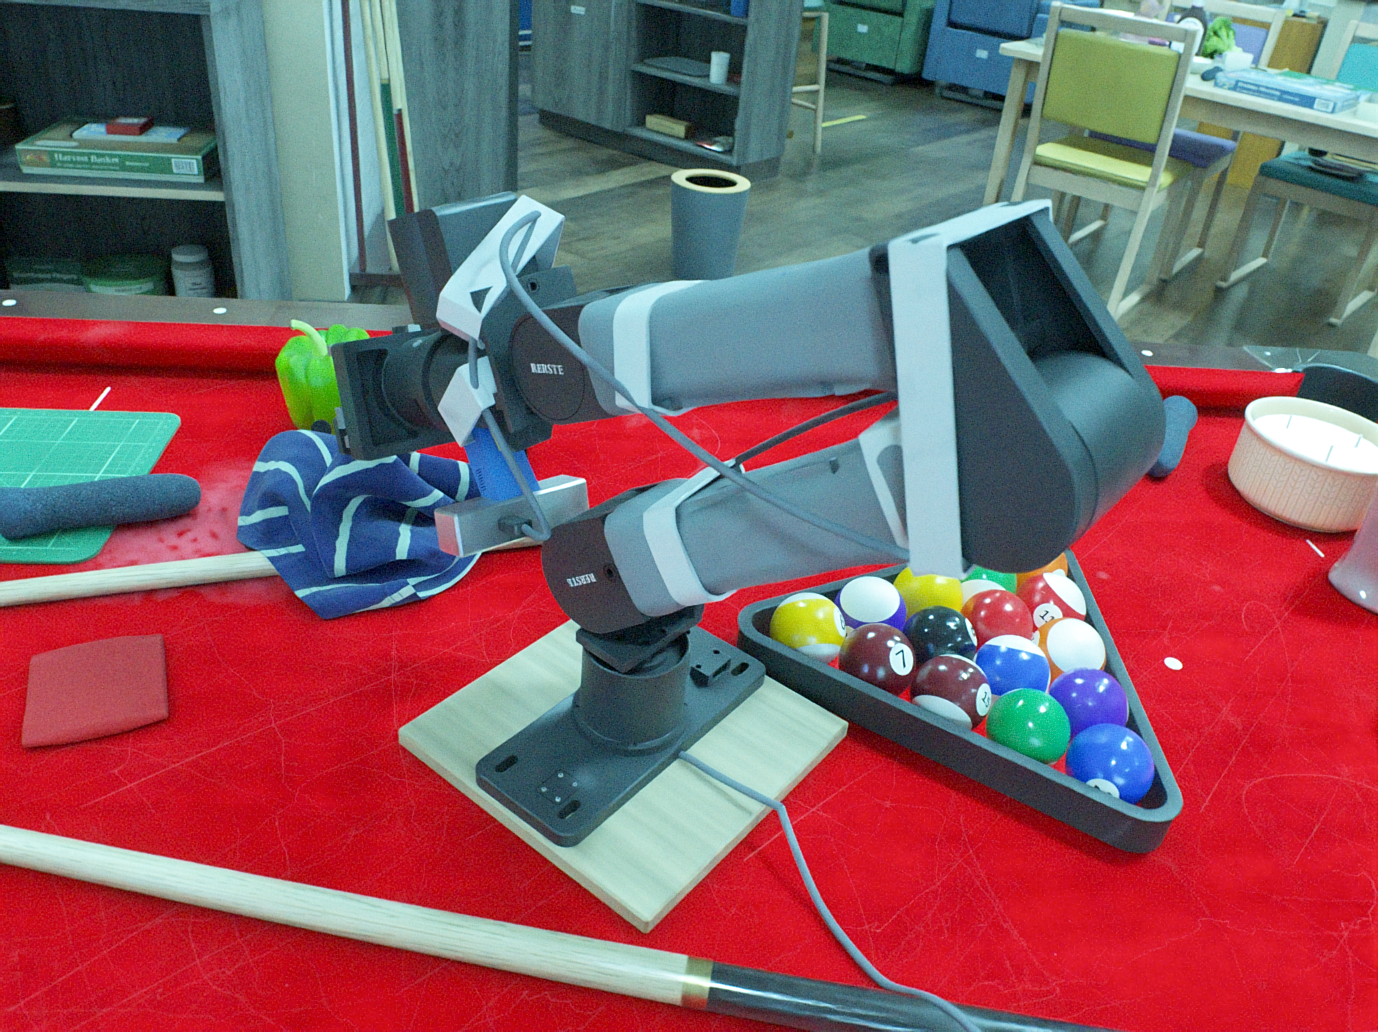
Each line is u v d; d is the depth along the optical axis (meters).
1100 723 0.647
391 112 2.655
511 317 0.556
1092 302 0.399
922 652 0.693
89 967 0.487
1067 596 0.736
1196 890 0.588
